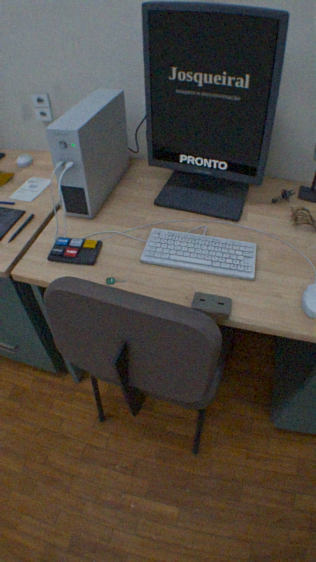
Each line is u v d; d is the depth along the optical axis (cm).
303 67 92.5
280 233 99.2
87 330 72.2
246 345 157.7
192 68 81.2
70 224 104.6
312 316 76.9
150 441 128.4
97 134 95.5
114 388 144.8
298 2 78.5
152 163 106.9
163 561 97.0
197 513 108.7
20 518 106.7
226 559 96.3
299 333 75.2
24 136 140.4
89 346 75.8
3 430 131.0
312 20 81.1
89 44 105.1
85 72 113.2
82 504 111.5
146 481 117.6
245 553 97.2
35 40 107.6
